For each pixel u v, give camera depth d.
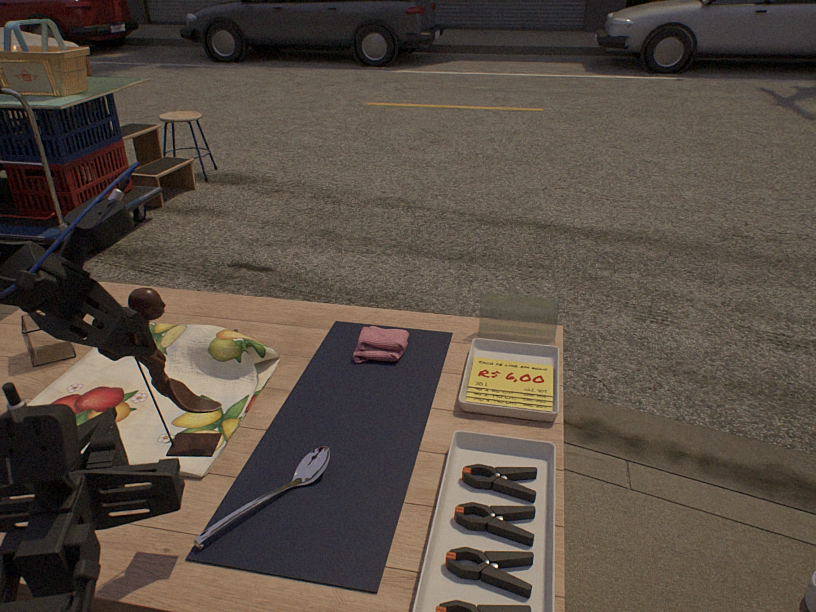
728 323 2.886
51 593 0.455
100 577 0.821
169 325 1.324
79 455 0.457
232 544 0.861
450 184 4.712
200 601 0.789
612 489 1.980
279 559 0.839
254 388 1.157
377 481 0.964
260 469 0.988
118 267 3.440
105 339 0.596
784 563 1.739
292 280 3.293
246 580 0.815
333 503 0.925
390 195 4.493
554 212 4.175
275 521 0.896
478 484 0.943
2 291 0.568
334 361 1.255
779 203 4.306
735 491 1.977
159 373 0.742
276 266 3.446
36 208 3.656
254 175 4.926
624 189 4.589
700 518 1.878
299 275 3.345
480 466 0.967
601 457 2.108
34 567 0.438
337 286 3.230
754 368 2.567
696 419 2.282
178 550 0.857
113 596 0.796
